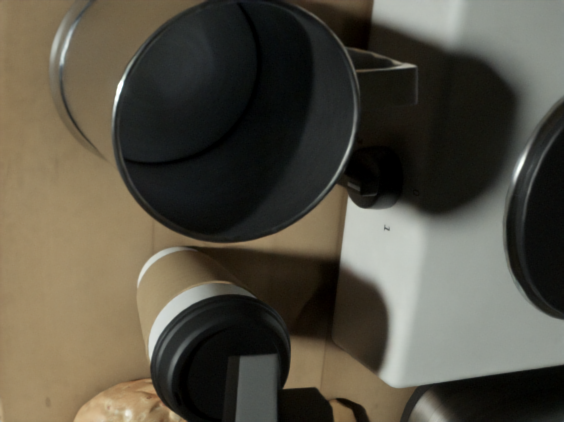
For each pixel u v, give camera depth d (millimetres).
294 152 307
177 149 366
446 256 397
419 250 389
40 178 354
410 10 348
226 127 371
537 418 482
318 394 103
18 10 305
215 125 368
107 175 370
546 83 366
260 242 429
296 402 102
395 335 417
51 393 418
